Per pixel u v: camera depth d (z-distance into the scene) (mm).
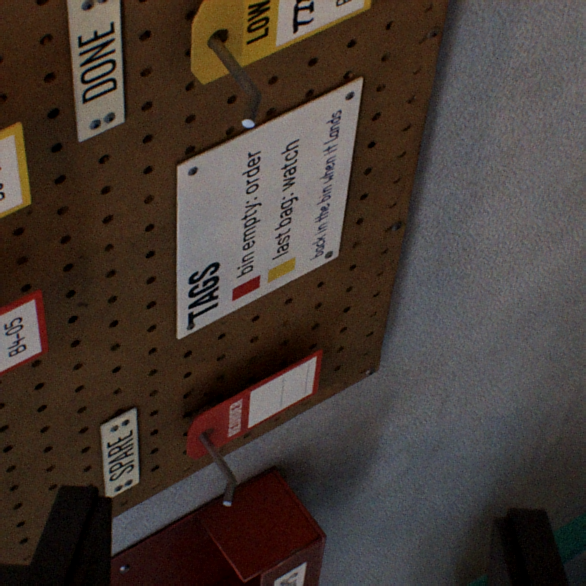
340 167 965
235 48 789
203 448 1105
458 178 1125
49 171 809
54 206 833
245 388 1121
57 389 972
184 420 1103
